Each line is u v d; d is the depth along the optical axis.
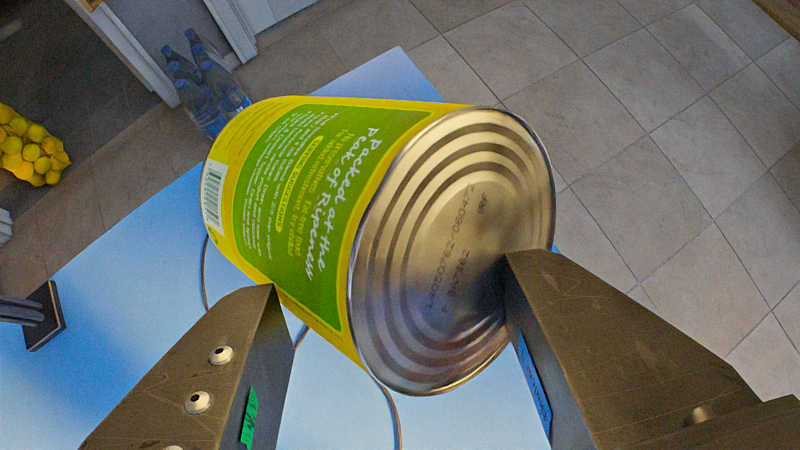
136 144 1.440
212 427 0.076
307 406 0.345
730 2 1.425
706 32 1.383
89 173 1.430
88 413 0.354
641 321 0.089
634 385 0.073
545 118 1.316
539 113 1.323
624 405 0.070
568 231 1.205
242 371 0.090
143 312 0.381
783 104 1.266
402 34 1.462
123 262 0.399
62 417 0.354
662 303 1.118
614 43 1.387
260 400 0.097
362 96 0.428
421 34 1.455
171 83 1.361
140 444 0.071
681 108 1.291
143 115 1.481
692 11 1.418
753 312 1.074
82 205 1.390
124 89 1.540
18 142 1.201
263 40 1.519
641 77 1.337
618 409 0.069
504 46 1.412
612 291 0.100
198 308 0.378
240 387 0.087
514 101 1.343
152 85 1.320
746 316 1.074
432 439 0.329
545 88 1.349
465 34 1.440
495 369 0.342
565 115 1.314
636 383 0.074
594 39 1.397
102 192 1.395
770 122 1.250
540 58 1.386
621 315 0.092
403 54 0.440
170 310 0.380
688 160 1.235
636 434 0.064
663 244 1.166
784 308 1.064
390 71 0.435
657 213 1.195
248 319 0.107
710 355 0.076
